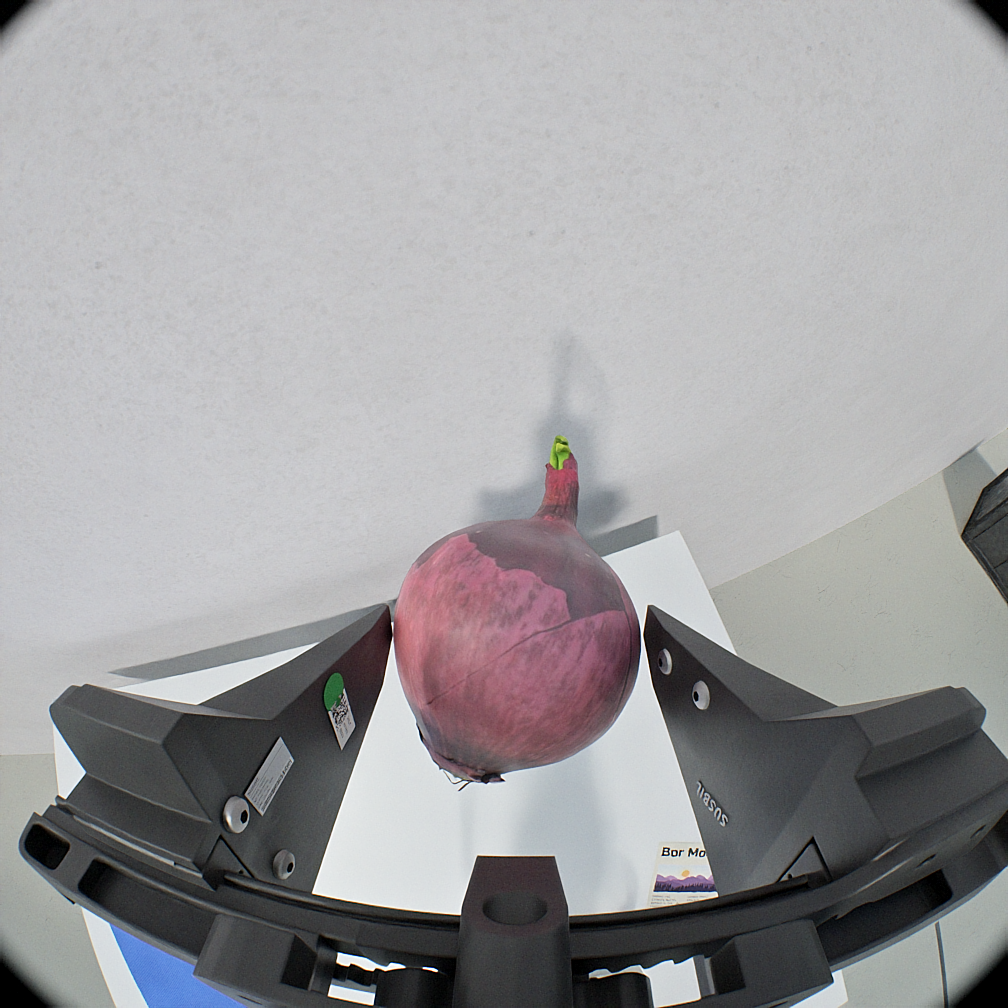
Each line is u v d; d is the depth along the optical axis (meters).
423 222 0.192
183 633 0.480
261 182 0.148
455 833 0.351
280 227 0.169
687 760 0.089
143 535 0.307
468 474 0.384
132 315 0.170
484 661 0.094
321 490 0.339
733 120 0.172
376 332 0.238
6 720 0.632
